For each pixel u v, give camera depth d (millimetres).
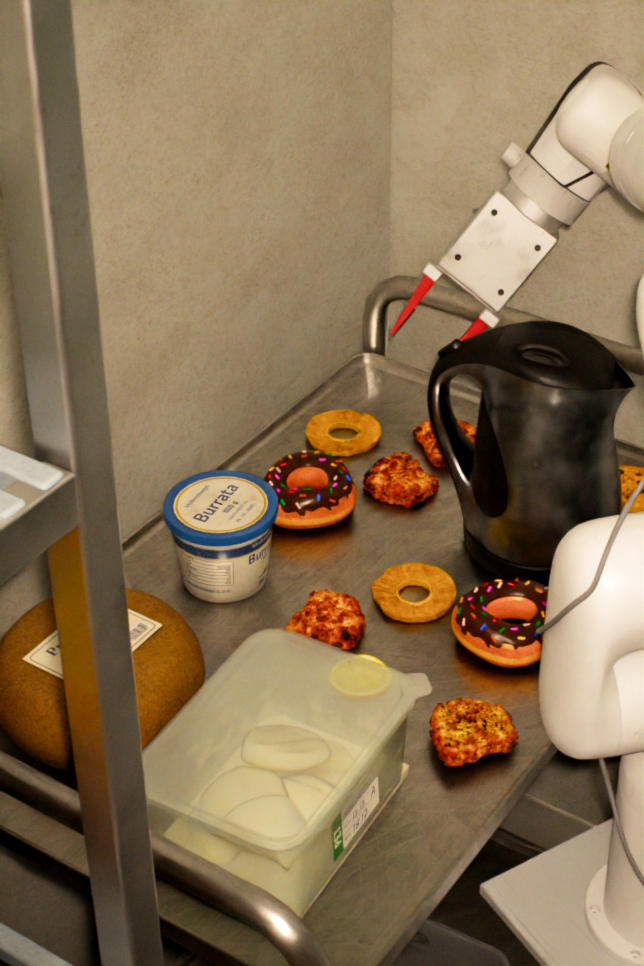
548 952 1407
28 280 799
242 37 1676
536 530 1564
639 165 1226
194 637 1436
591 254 1921
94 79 1504
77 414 835
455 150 1954
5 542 815
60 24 738
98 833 1002
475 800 1371
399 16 1908
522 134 1895
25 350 825
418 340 2120
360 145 1936
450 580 1590
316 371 2009
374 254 2043
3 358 1514
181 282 1715
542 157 1521
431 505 1698
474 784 1386
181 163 1654
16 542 822
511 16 1832
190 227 1699
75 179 779
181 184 1664
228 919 1265
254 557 1546
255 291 1840
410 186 2013
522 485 1546
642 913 1379
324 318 1987
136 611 1438
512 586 1538
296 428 1805
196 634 1530
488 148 1928
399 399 1856
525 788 1386
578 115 1419
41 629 1417
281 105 1772
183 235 1693
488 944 2047
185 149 1652
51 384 826
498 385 1529
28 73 735
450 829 1345
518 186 1531
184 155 1654
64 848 1318
